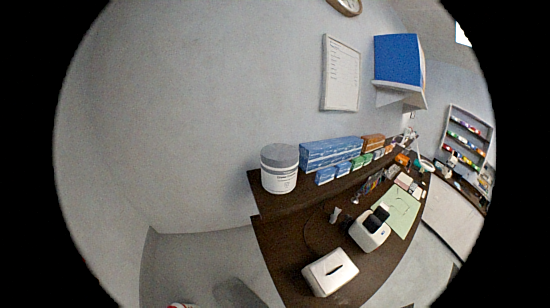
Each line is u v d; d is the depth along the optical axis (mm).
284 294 246
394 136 877
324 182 362
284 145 355
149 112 230
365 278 231
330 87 399
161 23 123
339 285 198
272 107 370
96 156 122
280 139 428
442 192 558
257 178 390
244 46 261
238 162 406
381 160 475
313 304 189
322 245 446
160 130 266
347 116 506
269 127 395
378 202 622
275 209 280
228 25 214
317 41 314
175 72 222
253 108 351
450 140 588
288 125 417
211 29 204
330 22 285
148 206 323
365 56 402
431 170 447
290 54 313
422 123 1140
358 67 403
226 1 165
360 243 387
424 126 1108
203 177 380
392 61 328
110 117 153
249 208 520
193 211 420
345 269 249
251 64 293
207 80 270
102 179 140
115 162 204
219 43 234
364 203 647
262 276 322
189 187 373
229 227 536
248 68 295
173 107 260
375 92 525
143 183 288
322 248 432
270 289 268
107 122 149
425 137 1116
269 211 274
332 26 295
